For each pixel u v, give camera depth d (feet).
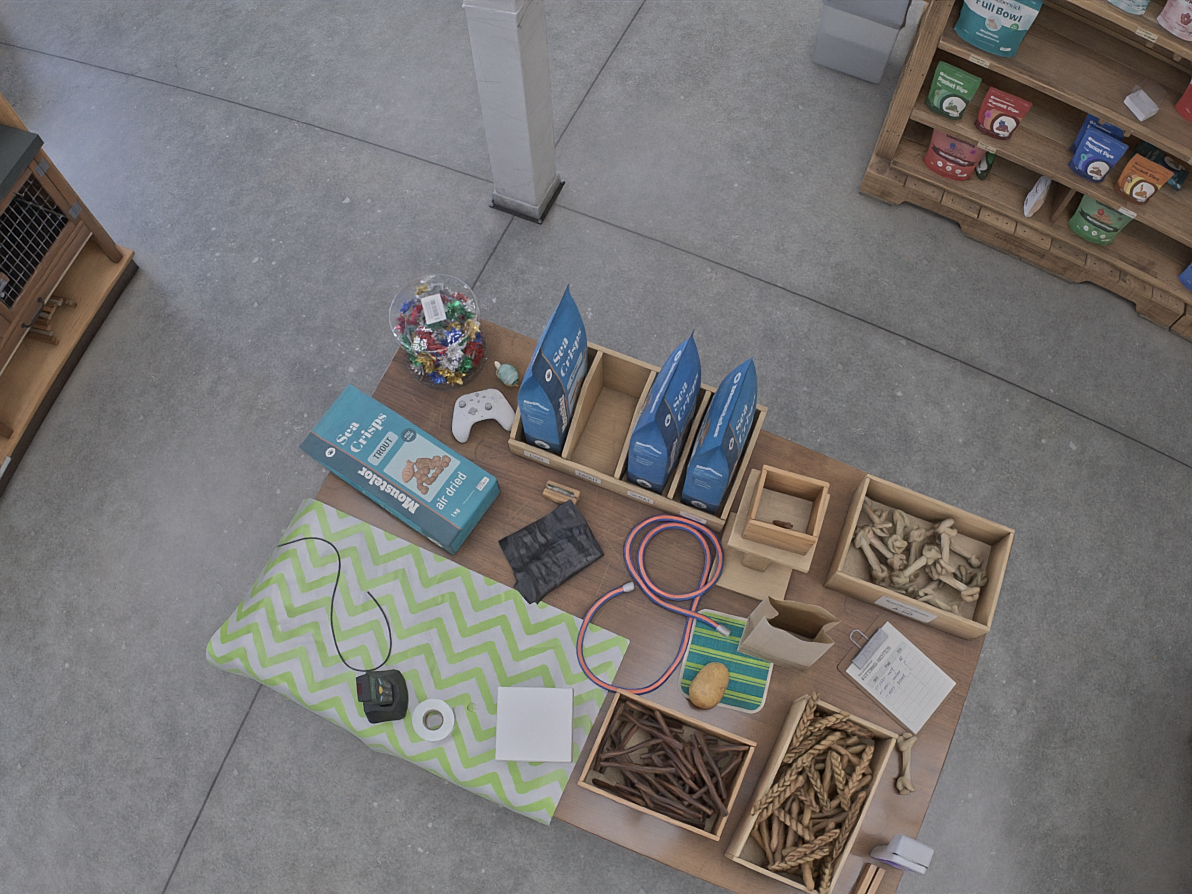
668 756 6.181
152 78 11.388
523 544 6.738
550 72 11.210
